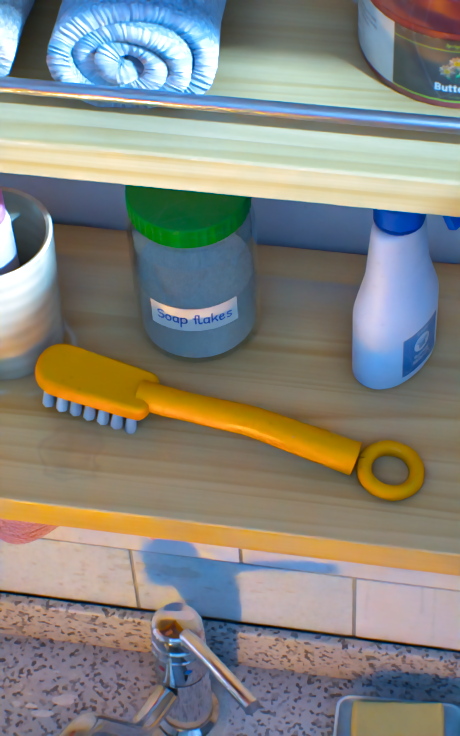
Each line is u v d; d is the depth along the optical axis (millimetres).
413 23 897
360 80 945
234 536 1177
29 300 1194
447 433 1207
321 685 1743
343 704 1718
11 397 1242
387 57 927
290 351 1255
